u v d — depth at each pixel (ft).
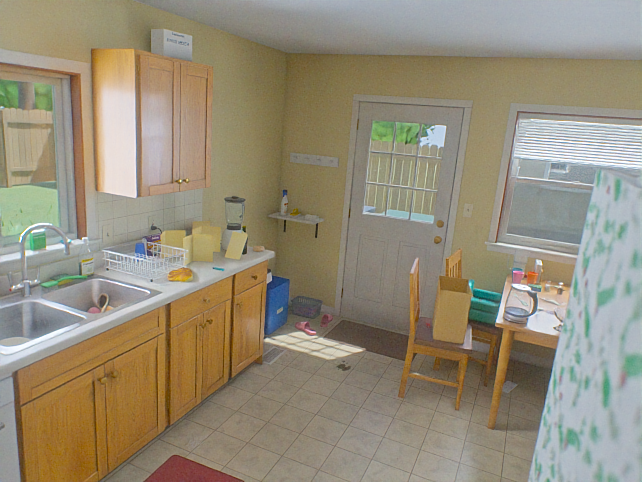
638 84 11.163
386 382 11.777
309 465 8.733
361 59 13.690
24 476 6.327
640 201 2.435
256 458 8.805
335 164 14.543
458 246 13.557
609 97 11.441
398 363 12.774
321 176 14.875
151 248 10.174
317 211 15.155
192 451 8.855
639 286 2.145
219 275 9.446
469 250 13.452
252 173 13.881
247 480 8.257
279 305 14.100
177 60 8.937
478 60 12.453
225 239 11.028
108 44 8.706
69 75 8.329
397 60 13.287
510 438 9.975
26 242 8.168
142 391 8.142
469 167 13.038
